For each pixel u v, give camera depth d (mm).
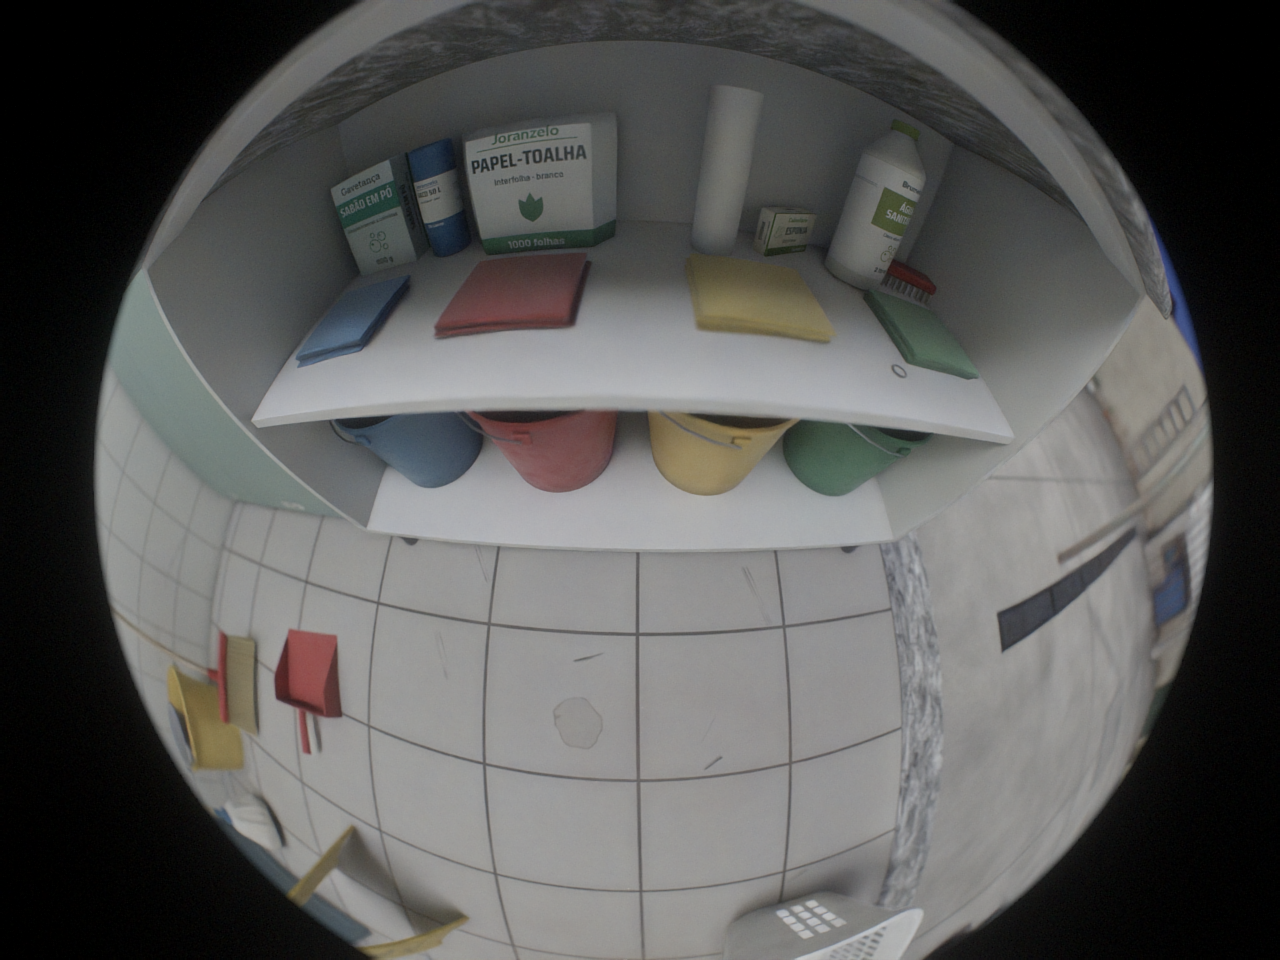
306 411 255
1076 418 1339
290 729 353
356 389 271
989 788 339
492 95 253
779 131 328
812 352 325
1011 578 688
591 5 81
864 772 463
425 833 331
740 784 473
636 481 636
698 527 598
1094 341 136
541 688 557
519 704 535
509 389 274
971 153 209
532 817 410
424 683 524
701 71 249
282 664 425
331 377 281
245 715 270
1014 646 572
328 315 317
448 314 296
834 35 78
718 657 609
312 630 518
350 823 268
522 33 124
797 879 324
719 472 529
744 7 73
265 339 247
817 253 483
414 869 253
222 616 420
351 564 624
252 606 487
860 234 356
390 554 653
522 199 339
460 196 358
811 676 588
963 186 270
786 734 527
